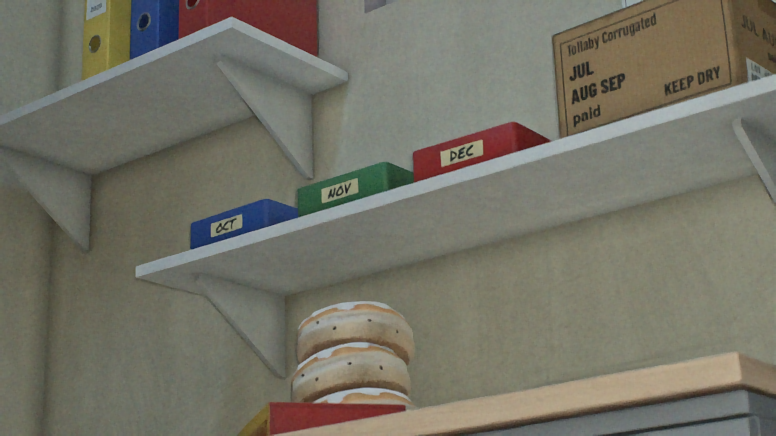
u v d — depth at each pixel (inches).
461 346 85.33
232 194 101.42
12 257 110.36
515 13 88.74
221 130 103.80
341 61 97.56
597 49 73.18
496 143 74.61
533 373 81.60
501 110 87.63
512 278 84.12
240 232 85.36
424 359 86.88
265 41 90.41
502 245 85.15
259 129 101.22
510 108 87.22
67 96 97.41
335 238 83.68
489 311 84.62
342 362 78.82
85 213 110.79
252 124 101.81
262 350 92.54
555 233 82.92
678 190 77.51
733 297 74.76
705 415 49.37
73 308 109.91
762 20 70.85
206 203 102.96
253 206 85.14
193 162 104.95
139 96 97.73
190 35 90.45
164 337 102.44
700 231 76.92
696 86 68.59
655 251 78.40
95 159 108.87
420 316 87.87
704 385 48.81
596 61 73.04
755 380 48.98
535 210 79.96
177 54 91.53
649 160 72.87
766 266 73.99
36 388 109.33
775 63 70.70
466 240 84.92
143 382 102.74
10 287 109.55
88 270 109.84
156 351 102.64
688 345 75.77
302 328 81.80
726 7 68.48
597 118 72.19
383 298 90.13
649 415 50.74
